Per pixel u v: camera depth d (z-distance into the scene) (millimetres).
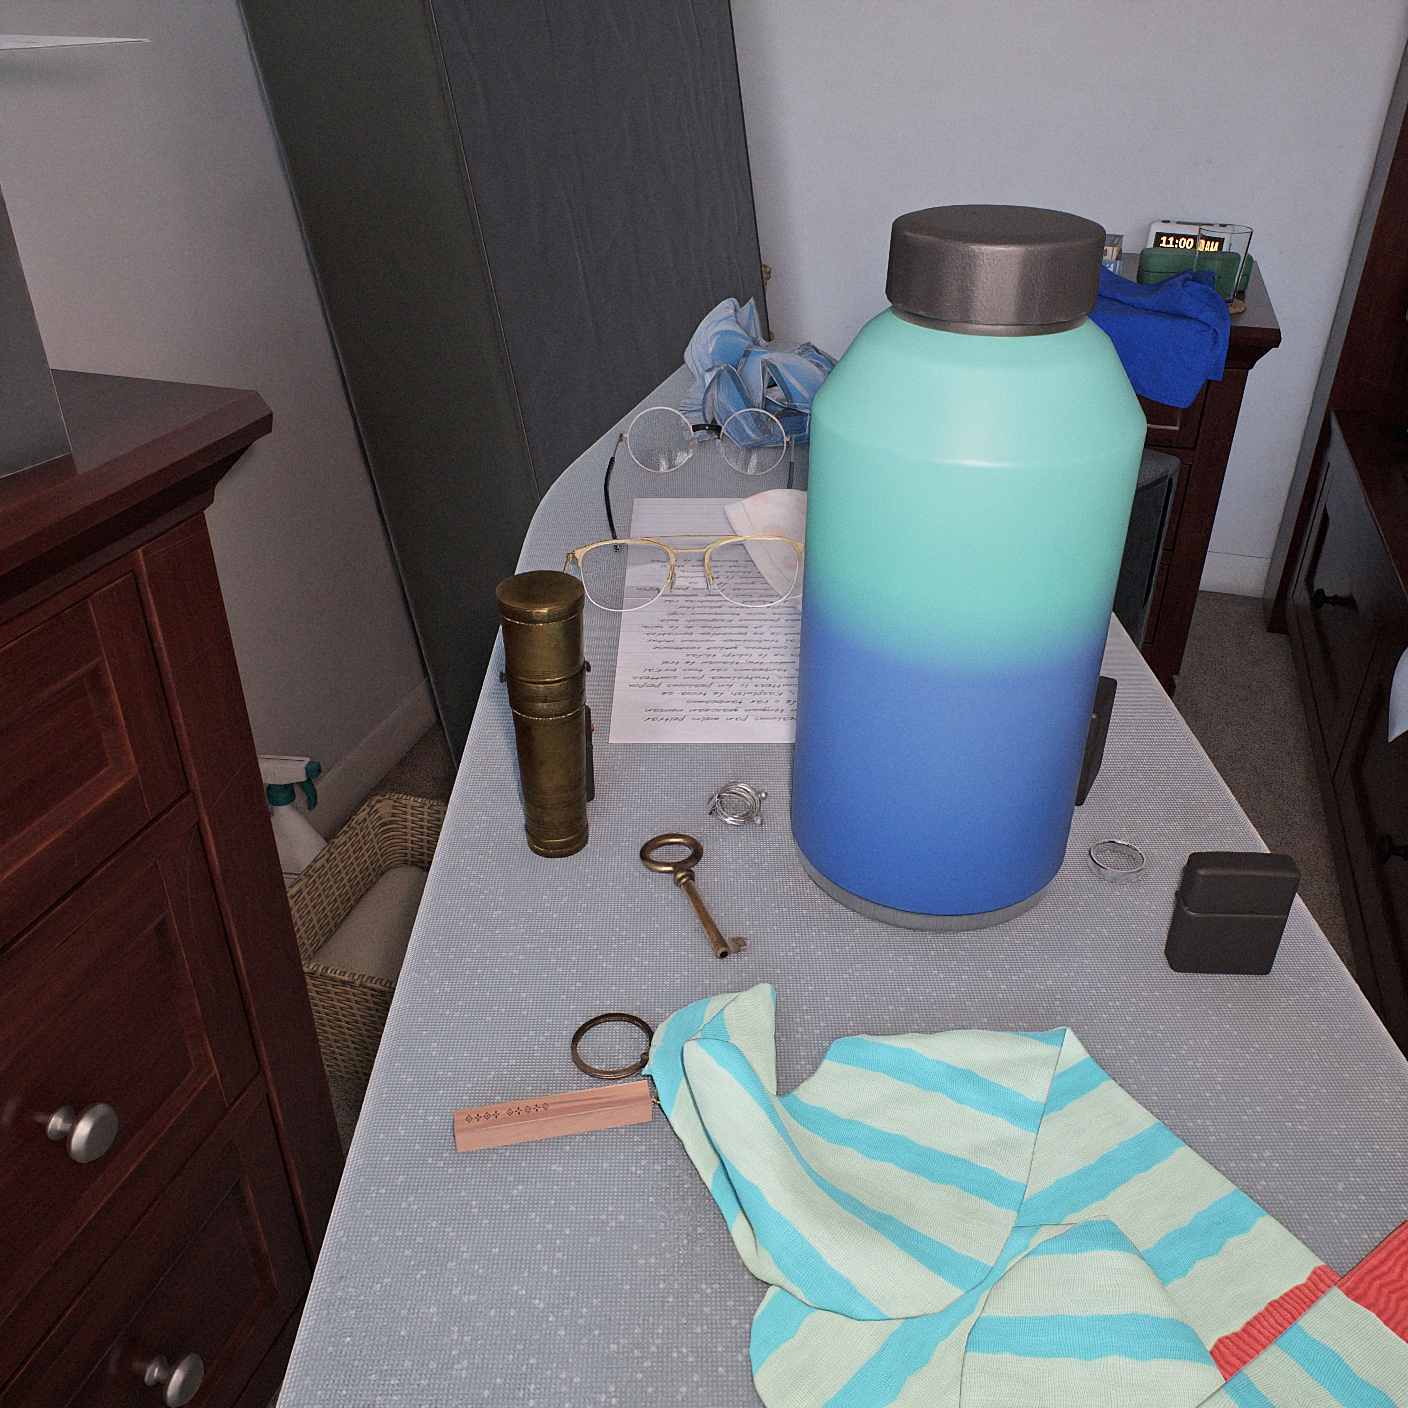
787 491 809
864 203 2374
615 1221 377
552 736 497
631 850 535
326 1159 1022
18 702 645
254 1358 974
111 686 708
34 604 632
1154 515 1792
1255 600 2491
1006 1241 367
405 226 1219
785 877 520
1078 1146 399
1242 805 1883
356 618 1814
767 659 682
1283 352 2280
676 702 642
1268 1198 385
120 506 638
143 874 759
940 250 384
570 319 1408
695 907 494
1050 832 478
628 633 708
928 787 451
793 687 656
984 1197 380
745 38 2296
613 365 1524
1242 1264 363
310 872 1442
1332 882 1725
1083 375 393
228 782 816
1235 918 455
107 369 1278
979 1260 361
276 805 1560
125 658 715
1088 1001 458
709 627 715
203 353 1412
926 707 435
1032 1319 343
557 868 525
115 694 712
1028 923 495
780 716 631
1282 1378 329
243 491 1519
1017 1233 370
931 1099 410
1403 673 1349
